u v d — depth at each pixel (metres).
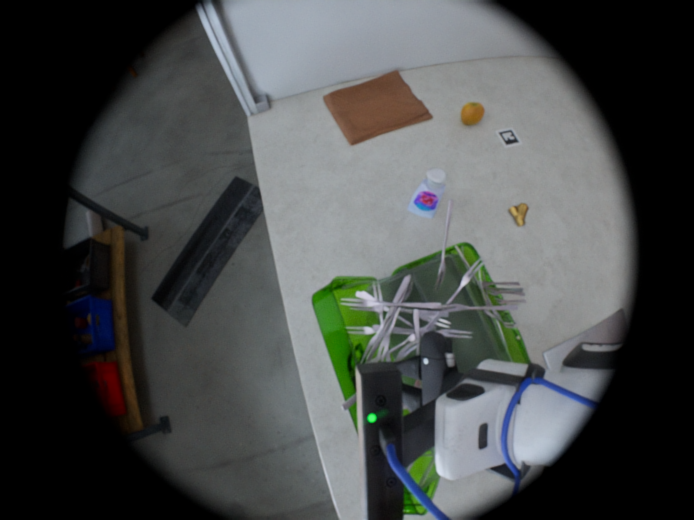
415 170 0.721
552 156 0.724
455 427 0.173
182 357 1.416
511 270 0.628
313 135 0.771
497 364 0.224
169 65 2.210
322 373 0.577
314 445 1.265
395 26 0.684
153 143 1.898
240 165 1.782
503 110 0.780
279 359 1.400
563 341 0.571
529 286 0.614
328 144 0.759
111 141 1.953
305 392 0.566
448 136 0.753
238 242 1.608
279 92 0.800
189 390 1.361
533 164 0.717
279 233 0.681
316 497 1.183
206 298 1.514
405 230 0.670
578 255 0.631
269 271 1.548
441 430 0.179
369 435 0.167
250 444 1.272
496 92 0.805
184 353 1.423
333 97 0.791
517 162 0.720
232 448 1.266
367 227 0.677
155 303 1.515
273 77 0.743
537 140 0.743
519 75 0.832
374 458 0.165
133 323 1.482
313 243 0.669
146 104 2.053
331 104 0.782
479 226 0.666
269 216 0.697
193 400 1.344
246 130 1.875
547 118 0.770
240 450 1.263
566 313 0.590
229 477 1.218
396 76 0.815
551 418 0.158
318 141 0.763
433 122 0.770
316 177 0.727
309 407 0.557
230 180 1.749
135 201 1.744
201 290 1.523
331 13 0.607
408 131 0.763
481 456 0.177
